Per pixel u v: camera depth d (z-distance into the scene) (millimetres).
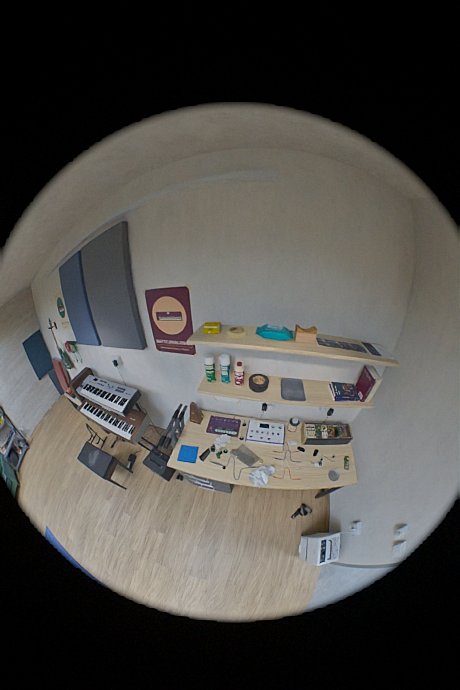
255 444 1186
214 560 698
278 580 414
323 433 1115
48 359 1955
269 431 1234
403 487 359
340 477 851
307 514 1103
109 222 613
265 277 788
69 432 1668
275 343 787
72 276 836
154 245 752
